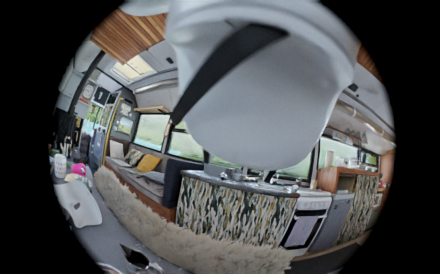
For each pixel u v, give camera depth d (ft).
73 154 1.543
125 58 2.344
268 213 2.934
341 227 1.874
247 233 2.958
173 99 6.606
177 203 3.868
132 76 5.142
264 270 0.463
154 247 0.610
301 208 2.846
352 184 2.472
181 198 3.559
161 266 0.435
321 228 2.430
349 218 1.826
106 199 0.942
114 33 0.868
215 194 3.399
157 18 1.090
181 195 3.578
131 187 4.128
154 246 0.623
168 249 0.645
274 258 0.566
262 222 2.958
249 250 0.732
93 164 5.352
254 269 0.486
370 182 1.658
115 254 0.249
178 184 3.881
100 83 4.654
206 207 3.351
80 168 0.702
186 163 4.230
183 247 0.712
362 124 2.878
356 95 1.976
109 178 1.268
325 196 2.742
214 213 3.326
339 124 3.988
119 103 6.059
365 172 1.992
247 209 3.147
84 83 1.484
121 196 1.046
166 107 7.142
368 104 1.629
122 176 4.238
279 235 2.603
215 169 4.557
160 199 3.520
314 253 2.023
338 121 3.942
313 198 2.834
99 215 0.469
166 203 3.445
